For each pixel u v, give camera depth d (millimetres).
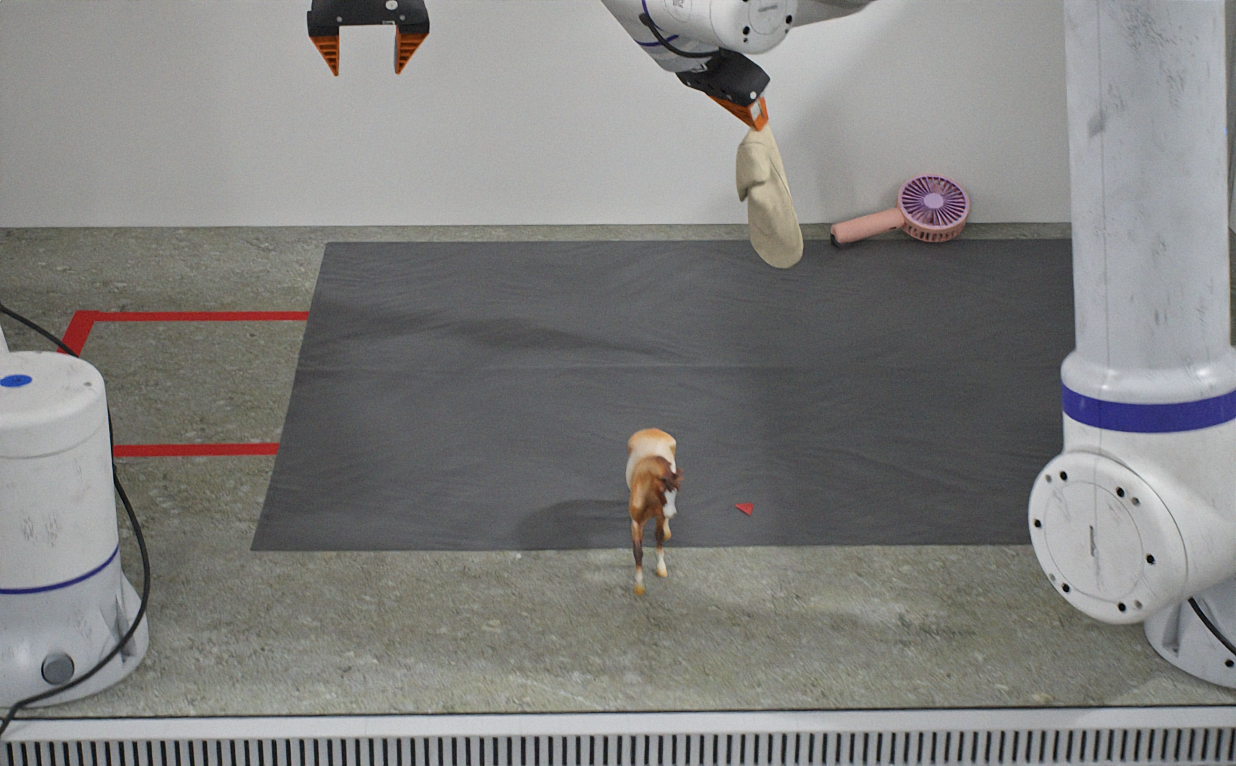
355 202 3148
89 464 1938
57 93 3073
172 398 2595
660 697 1987
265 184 3133
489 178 3140
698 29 2193
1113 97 1767
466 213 3159
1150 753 1968
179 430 2512
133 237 3112
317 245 3085
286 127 3102
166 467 2422
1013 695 1993
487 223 3166
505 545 2255
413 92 3088
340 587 2173
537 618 2118
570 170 3139
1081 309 1853
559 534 2278
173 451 2460
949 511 2331
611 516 2316
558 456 2451
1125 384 1818
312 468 2420
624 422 2537
